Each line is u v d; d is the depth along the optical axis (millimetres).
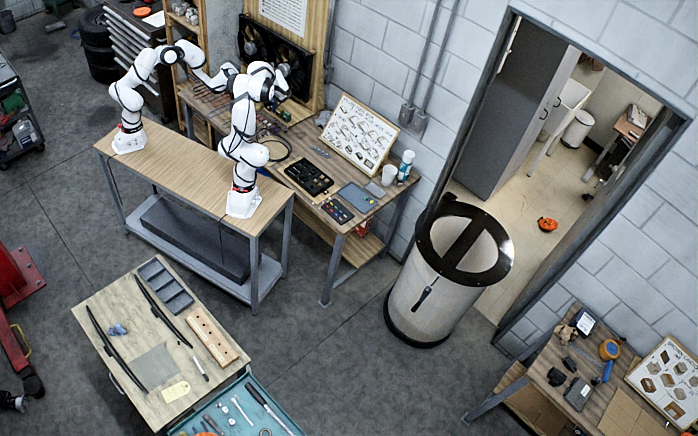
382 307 3123
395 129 2490
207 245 3053
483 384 2802
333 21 2503
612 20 1392
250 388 1894
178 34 3389
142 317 2051
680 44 1238
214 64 3177
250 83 1935
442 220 2562
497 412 2685
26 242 3273
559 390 1893
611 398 1863
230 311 3045
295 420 2628
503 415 2673
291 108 2968
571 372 1949
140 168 2542
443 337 2896
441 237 2722
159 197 3415
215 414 1846
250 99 1969
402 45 2272
